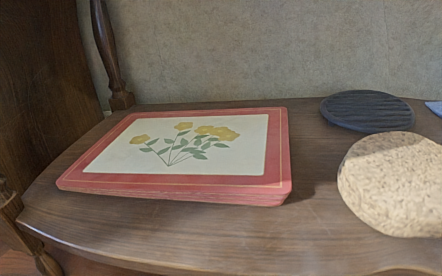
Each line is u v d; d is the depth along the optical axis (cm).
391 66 53.4
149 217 30.7
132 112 61.9
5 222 30.1
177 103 63.5
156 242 27.3
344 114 44.0
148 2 58.2
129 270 44.0
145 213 31.4
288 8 53.1
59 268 40.0
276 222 27.7
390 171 27.4
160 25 60.4
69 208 33.6
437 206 20.8
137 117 54.6
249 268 23.4
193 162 37.0
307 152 38.3
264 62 59.7
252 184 31.2
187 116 51.9
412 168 26.9
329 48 55.3
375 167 28.5
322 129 43.7
